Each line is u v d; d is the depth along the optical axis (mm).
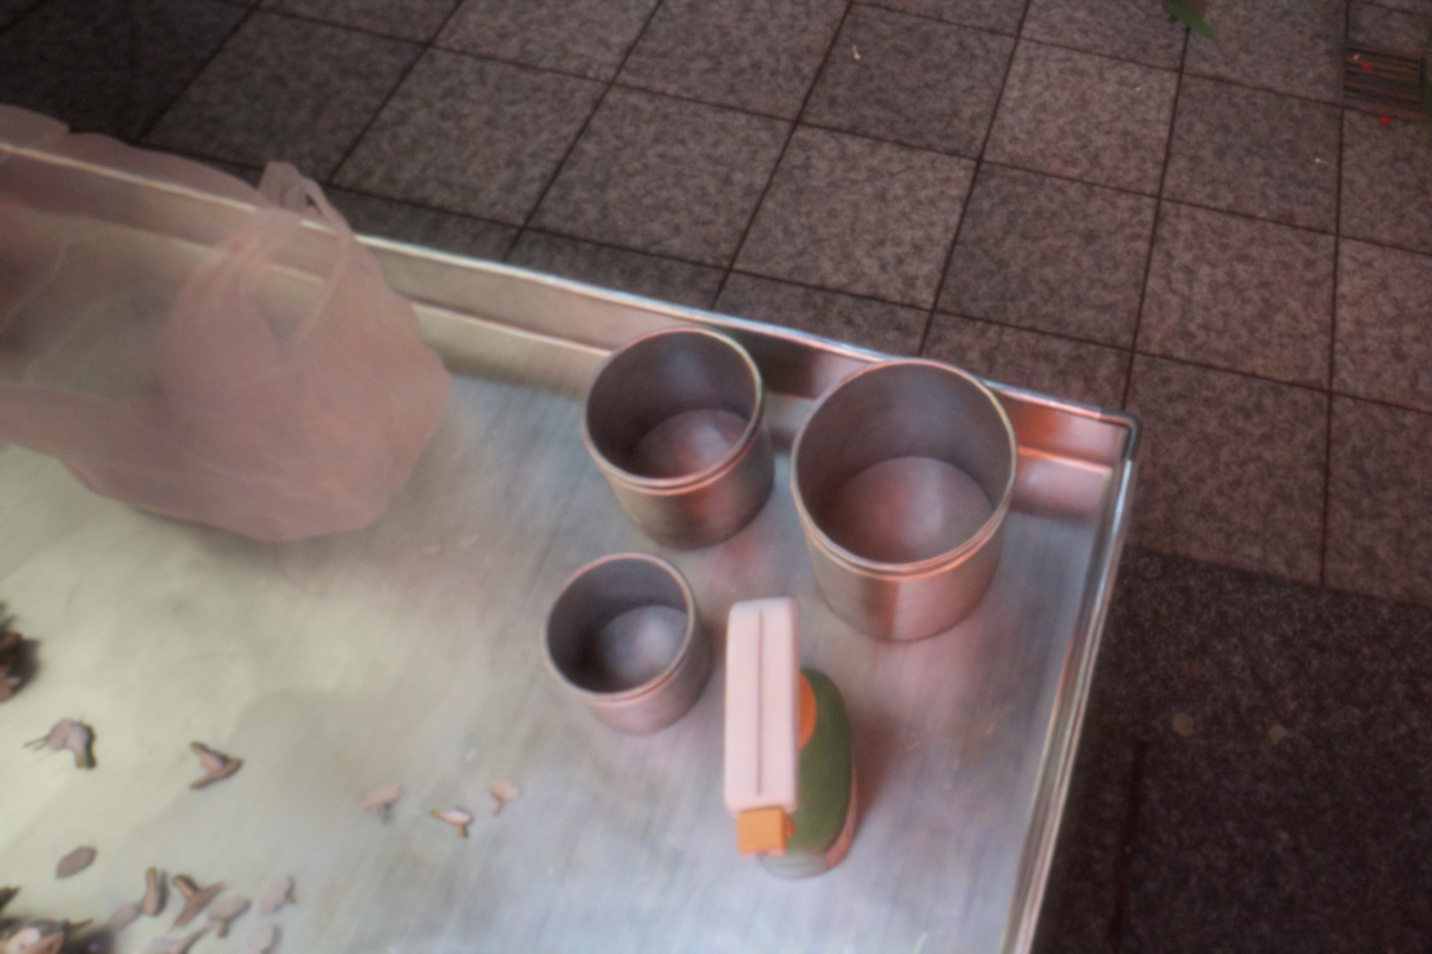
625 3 2177
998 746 673
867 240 1936
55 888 583
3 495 671
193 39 1974
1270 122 2243
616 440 705
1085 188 2074
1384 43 2433
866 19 2246
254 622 651
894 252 1930
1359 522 1762
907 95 2144
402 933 583
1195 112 2229
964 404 686
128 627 641
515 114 1985
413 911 589
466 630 667
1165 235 2037
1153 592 1647
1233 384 1874
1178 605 1641
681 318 727
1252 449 1809
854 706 674
